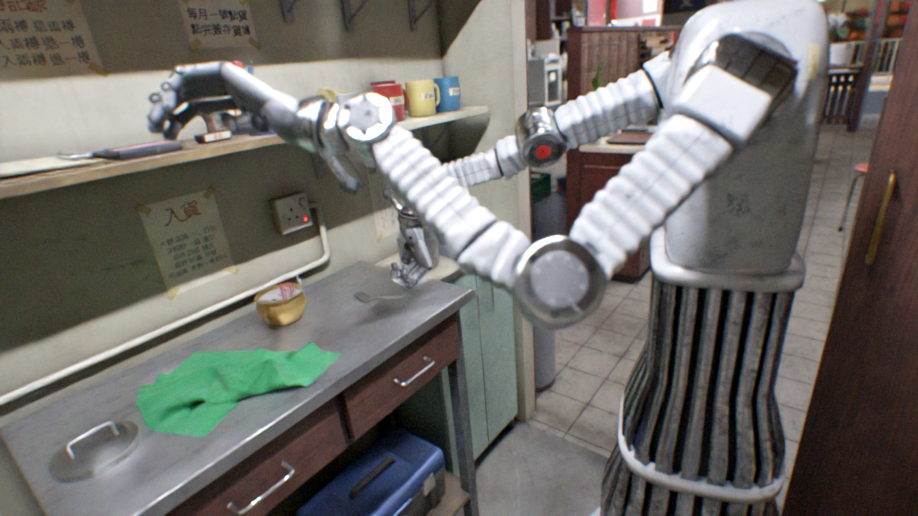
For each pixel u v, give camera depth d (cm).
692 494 84.7
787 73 49.1
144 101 91.7
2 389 82.6
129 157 77.0
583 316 46.9
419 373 104.0
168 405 81.5
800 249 326.5
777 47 55.2
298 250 125.1
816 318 246.6
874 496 118.5
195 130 99.9
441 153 163.6
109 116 87.8
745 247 68.0
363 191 139.1
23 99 78.2
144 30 89.7
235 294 113.4
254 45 106.2
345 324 107.0
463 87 154.3
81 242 87.8
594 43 276.9
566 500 158.5
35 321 84.5
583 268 47.6
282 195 118.6
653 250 81.4
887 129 92.8
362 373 92.9
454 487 145.1
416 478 129.2
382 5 132.6
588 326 257.3
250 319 112.9
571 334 251.4
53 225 84.1
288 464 82.6
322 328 106.1
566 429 188.3
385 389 100.9
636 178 49.9
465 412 132.0
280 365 89.6
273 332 106.2
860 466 117.9
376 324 105.8
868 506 120.2
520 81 145.9
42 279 84.3
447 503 140.0
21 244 81.2
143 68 90.6
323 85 122.2
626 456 91.1
